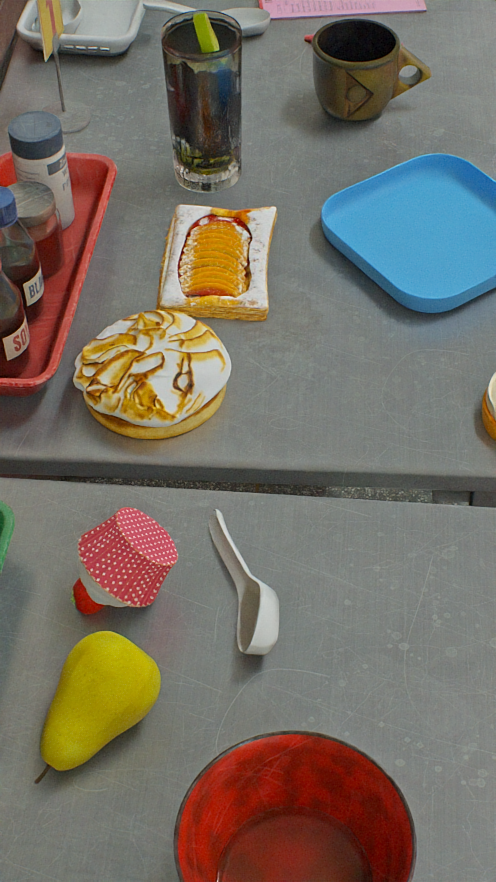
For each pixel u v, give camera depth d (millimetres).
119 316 1153
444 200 1254
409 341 1127
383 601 946
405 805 757
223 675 906
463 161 1258
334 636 926
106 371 1047
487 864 812
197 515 1001
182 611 942
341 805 807
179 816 754
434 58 1425
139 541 904
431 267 1188
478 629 928
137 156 1313
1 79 1529
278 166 1299
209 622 936
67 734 835
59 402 1084
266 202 1260
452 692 894
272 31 1466
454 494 1140
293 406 1077
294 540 984
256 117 1355
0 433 1061
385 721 880
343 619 936
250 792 807
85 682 836
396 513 999
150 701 852
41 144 1150
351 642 923
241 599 941
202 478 1050
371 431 1057
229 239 1202
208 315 1146
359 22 1334
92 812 839
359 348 1122
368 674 905
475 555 972
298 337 1132
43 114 1173
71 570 968
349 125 1343
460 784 849
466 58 1424
